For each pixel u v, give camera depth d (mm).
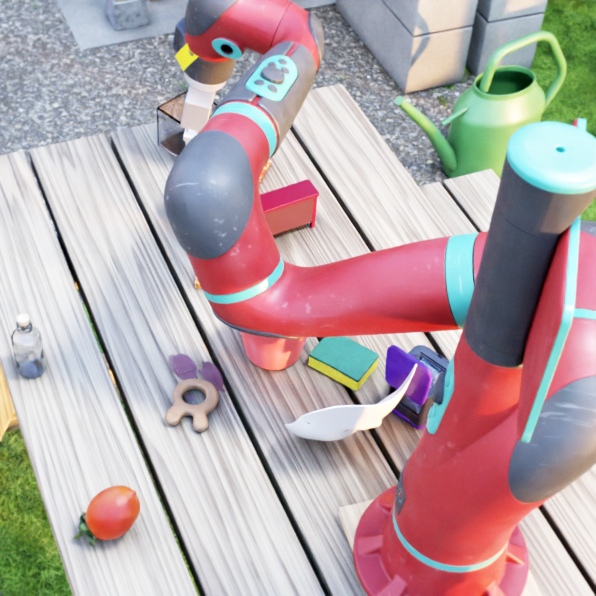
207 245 1238
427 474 1121
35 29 3353
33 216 1675
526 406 886
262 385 1473
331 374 1486
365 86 3246
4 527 2142
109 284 1585
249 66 3280
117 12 3320
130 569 1269
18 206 1688
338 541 1313
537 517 1353
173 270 1629
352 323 1253
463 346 1008
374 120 3133
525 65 3351
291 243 1668
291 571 1281
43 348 1493
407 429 1437
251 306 1282
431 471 1114
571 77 3351
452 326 1224
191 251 1255
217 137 1257
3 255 1613
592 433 1000
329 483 1370
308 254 1654
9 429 1908
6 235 1642
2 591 2045
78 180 1739
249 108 1321
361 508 1330
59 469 1359
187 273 1610
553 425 1005
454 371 1034
